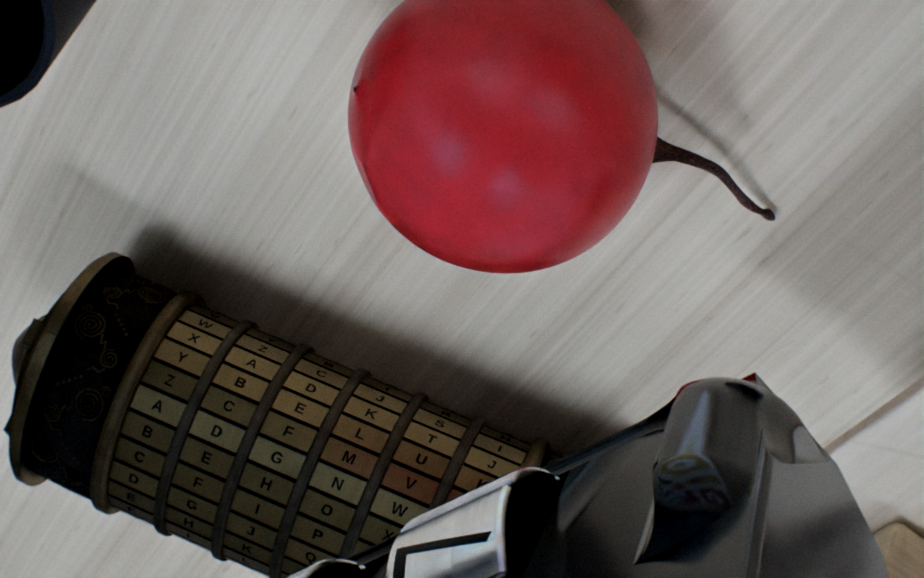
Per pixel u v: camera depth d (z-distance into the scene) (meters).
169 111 0.389
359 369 0.404
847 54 0.322
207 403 0.387
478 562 0.065
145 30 0.377
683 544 0.058
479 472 0.385
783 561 0.057
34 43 0.320
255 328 0.409
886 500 0.322
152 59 0.381
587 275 0.378
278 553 0.387
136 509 0.397
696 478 0.060
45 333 0.389
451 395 0.417
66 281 0.439
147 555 0.506
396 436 0.386
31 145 0.412
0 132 0.413
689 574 0.055
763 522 0.057
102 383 0.388
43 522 0.514
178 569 0.505
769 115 0.336
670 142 0.348
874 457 0.316
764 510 0.058
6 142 0.414
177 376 0.389
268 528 0.386
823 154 0.338
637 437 0.074
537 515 0.070
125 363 0.389
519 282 0.386
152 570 0.510
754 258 0.360
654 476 0.061
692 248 0.364
